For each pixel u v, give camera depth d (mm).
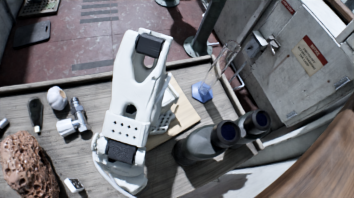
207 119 404
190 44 1640
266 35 885
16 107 193
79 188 169
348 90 556
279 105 835
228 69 1680
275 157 440
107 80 360
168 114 348
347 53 244
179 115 371
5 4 721
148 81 184
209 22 1406
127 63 181
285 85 795
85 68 1074
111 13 1520
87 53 1156
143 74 222
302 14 684
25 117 197
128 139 150
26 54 841
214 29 1972
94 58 1162
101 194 197
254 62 958
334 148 173
